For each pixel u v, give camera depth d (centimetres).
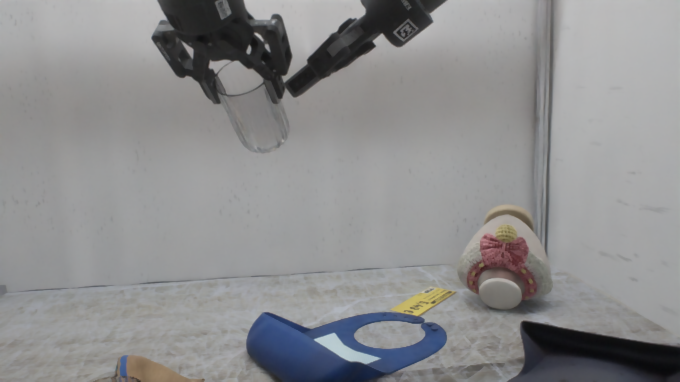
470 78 116.0
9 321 95.1
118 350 82.0
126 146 110.0
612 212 97.0
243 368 75.0
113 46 106.8
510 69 117.1
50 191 109.6
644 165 86.9
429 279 111.1
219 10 48.5
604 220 99.4
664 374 69.3
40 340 86.5
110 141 109.2
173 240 113.9
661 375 69.1
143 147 110.7
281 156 113.8
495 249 91.0
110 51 106.8
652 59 83.8
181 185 112.4
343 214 117.0
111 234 112.1
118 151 109.7
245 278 115.6
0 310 100.8
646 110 85.8
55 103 107.2
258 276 125.8
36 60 105.6
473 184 119.6
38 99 106.8
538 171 118.4
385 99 114.5
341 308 96.4
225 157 113.1
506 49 116.3
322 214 116.8
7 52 105.0
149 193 112.2
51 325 92.7
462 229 120.6
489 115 117.9
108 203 111.1
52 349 83.0
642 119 87.0
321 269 118.7
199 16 48.1
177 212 113.1
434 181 118.5
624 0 90.7
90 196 111.1
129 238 112.5
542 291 92.1
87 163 110.0
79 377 73.8
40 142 108.1
